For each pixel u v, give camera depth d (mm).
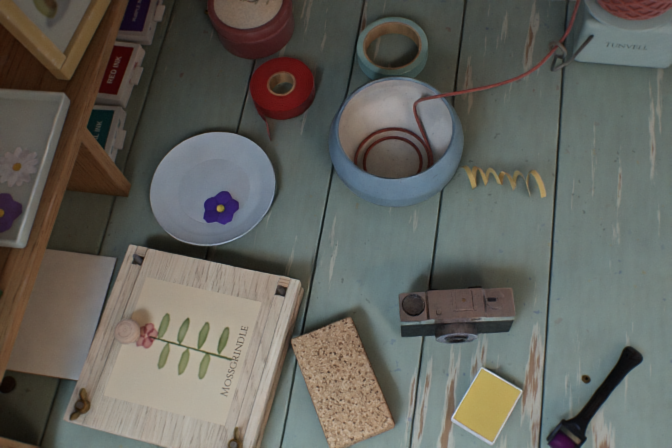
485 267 794
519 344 759
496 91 877
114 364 750
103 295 816
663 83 861
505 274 789
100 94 902
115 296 778
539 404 735
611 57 860
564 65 808
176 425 721
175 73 927
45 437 765
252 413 719
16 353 799
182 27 954
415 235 815
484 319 718
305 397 757
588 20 817
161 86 921
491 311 714
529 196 808
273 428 748
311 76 886
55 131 710
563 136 846
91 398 739
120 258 836
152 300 773
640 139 836
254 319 755
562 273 784
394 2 940
